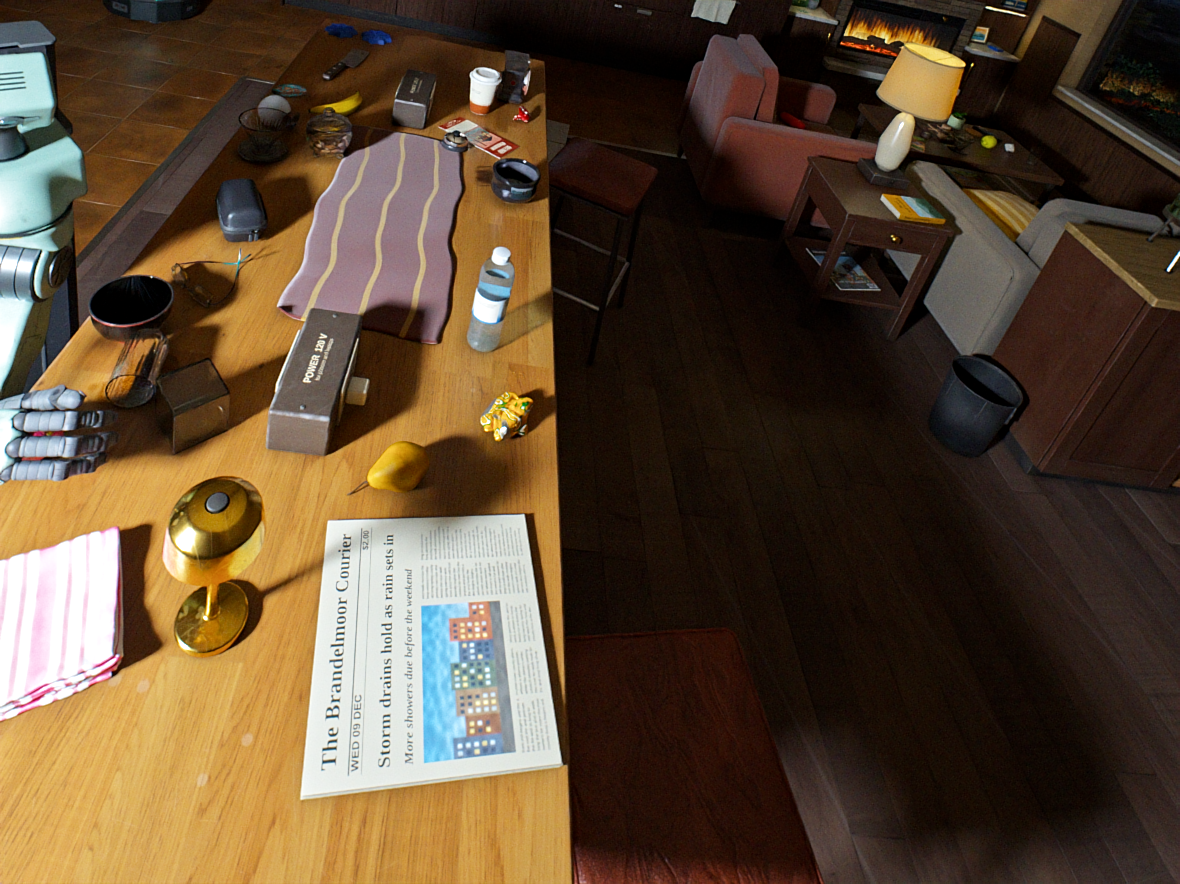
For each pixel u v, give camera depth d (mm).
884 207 3008
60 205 1158
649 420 2485
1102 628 2156
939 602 2116
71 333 1481
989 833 1637
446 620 913
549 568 1010
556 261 3163
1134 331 2310
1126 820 1720
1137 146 4621
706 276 3306
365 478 1069
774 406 2673
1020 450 2686
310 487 1038
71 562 872
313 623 886
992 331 2850
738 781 1059
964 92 5864
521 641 911
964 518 2406
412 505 1048
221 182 1624
